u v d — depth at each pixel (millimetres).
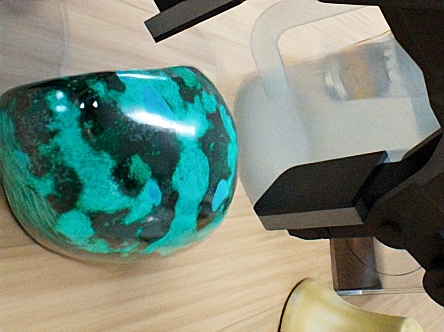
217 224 196
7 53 169
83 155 150
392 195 130
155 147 168
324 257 325
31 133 148
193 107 189
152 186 164
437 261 134
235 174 206
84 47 198
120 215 157
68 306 167
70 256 166
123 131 159
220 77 272
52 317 162
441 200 116
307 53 375
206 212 186
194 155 182
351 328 266
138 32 225
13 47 172
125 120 161
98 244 159
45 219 152
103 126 154
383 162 153
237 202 259
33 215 152
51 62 183
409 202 128
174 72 189
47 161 148
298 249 300
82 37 198
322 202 146
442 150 126
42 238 157
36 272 161
